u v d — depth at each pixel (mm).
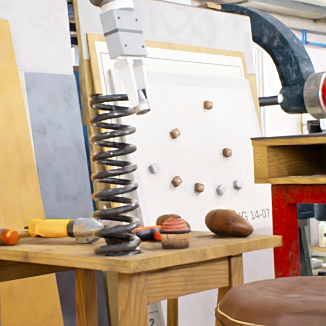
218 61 3196
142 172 2683
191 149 2902
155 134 2784
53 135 2543
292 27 6672
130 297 1367
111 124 1480
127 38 1380
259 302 1218
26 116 2477
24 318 2225
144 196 2657
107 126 1477
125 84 1383
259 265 2994
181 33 3074
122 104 2707
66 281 2477
